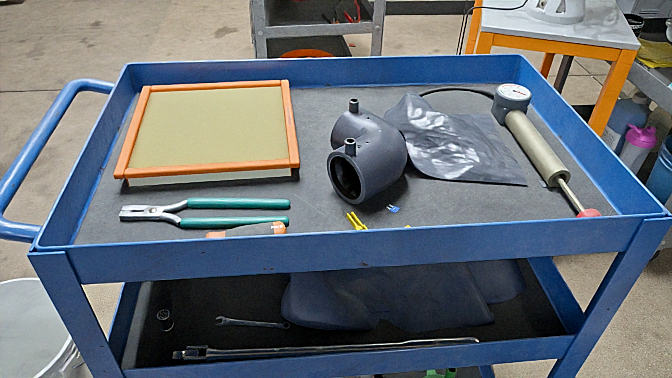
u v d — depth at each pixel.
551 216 0.667
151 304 0.844
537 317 0.839
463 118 0.831
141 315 0.826
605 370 1.368
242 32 3.181
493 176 0.718
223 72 0.903
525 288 0.887
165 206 0.655
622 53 1.191
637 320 1.501
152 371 0.692
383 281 0.886
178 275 0.572
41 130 0.702
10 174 0.621
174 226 0.638
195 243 0.542
